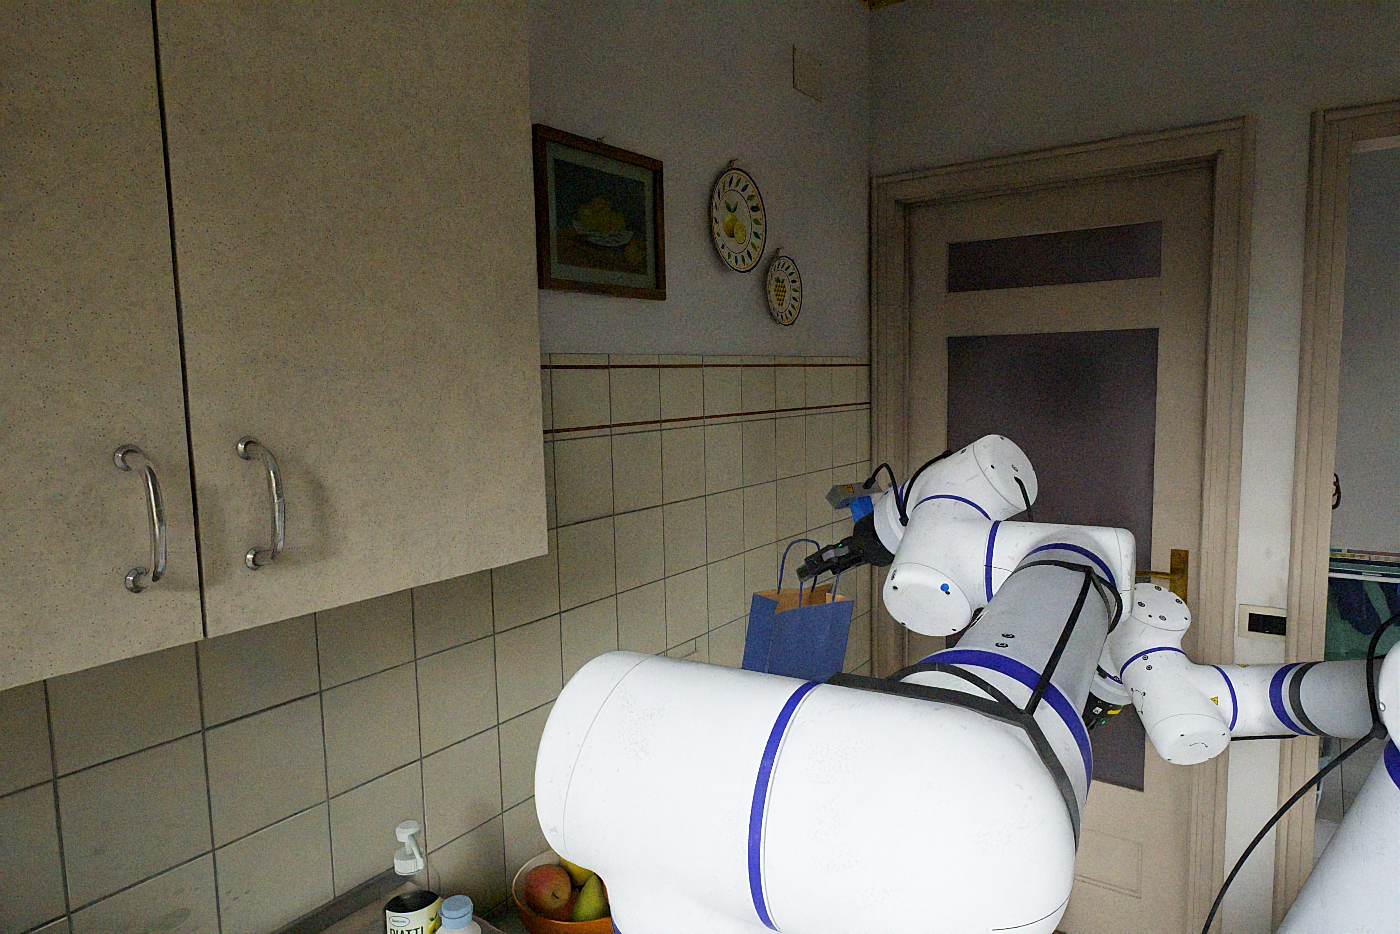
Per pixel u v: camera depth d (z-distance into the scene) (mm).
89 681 948
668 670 522
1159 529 2238
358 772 1224
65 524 638
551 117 1482
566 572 1550
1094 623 710
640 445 1704
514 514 997
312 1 775
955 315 2489
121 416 665
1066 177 2230
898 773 416
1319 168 1901
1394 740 775
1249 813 2118
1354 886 847
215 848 1067
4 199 601
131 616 677
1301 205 1943
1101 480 2323
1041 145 2244
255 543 754
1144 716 1268
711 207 1840
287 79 759
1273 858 2098
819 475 2326
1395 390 4151
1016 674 512
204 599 723
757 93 2008
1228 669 1273
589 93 1555
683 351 1818
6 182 601
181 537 704
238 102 726
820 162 2270
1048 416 2386
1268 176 1973
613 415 1635
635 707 497
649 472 1731
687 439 1831
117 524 666
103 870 967
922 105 2412
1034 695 473
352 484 827
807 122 2205
